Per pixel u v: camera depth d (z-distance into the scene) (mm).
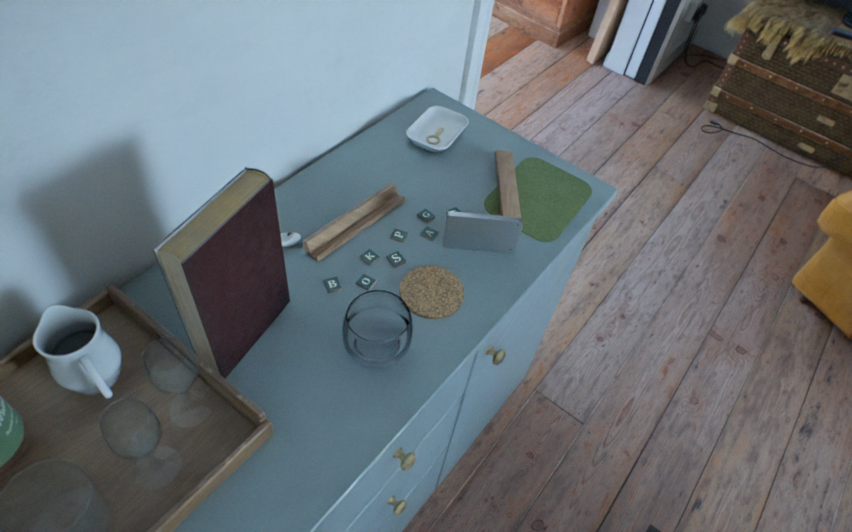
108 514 617
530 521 1453
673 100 2751
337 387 746
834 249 1808
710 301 1982
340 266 871
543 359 1758
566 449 1584
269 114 873
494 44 2887
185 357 731
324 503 654
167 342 741
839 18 2386
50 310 656
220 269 623
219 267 620
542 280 1010
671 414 1689
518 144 1105
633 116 2629
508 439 1583
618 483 1540
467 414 1141
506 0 2980
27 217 654
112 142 688
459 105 1163
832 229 1745
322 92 943
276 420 709
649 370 1777
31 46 563
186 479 648
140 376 718
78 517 612
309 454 687
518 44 2913
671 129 2598
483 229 886
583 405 1675
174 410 696
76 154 660
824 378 1833
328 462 684
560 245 950
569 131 2501
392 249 903
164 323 776
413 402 745
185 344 760
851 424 1737
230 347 714
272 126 892
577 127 2526
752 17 2354
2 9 527
